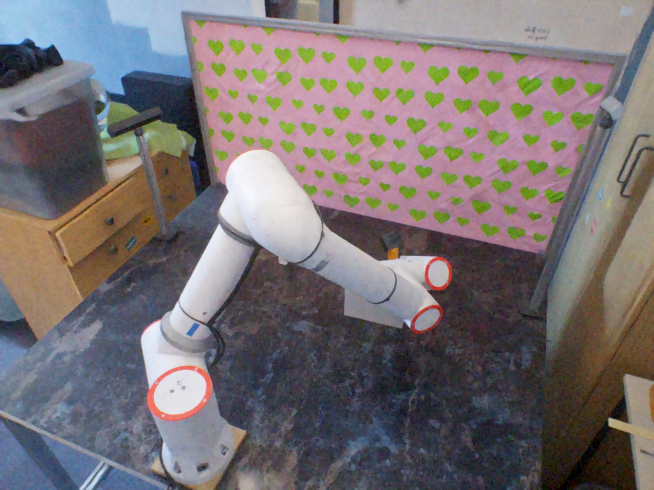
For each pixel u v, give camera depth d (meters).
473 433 1.046
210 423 0.892
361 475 0.975
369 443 1.029
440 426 1.059
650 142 1.353
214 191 1.831
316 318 1.314
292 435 1.044
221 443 0.954
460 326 1.289
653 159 1.295
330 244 0.773
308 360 1.203
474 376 1.163
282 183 0.778
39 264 1.785
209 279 0.887
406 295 0.935
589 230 1.810
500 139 1.356
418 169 1.511
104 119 2.295
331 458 1.003
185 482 0.944
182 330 0.932
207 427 0.887
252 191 0.783
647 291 1.138
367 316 1.295
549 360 1.958
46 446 1.306
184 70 2.329
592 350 1.427
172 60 2.320
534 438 1.036
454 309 1.339
